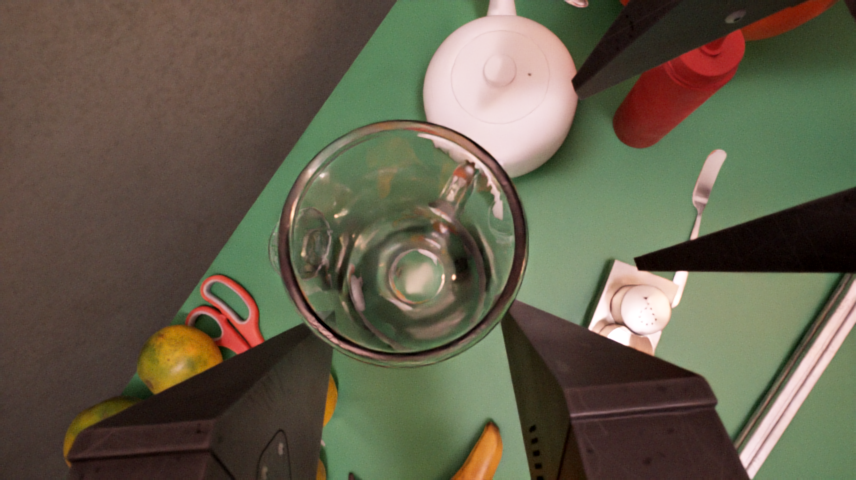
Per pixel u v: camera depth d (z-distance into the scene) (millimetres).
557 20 522
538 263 497
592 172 501
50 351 695
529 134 401
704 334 471
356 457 497
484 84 400
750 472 435
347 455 499
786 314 465
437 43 535
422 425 493
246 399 99
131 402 488
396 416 497
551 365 99
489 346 494
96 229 625
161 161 646
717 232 143
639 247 487
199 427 85
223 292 533
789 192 476
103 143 552
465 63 406
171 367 455
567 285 491
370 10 832
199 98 632
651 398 83
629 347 106
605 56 169
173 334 470
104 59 490
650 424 82
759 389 460
